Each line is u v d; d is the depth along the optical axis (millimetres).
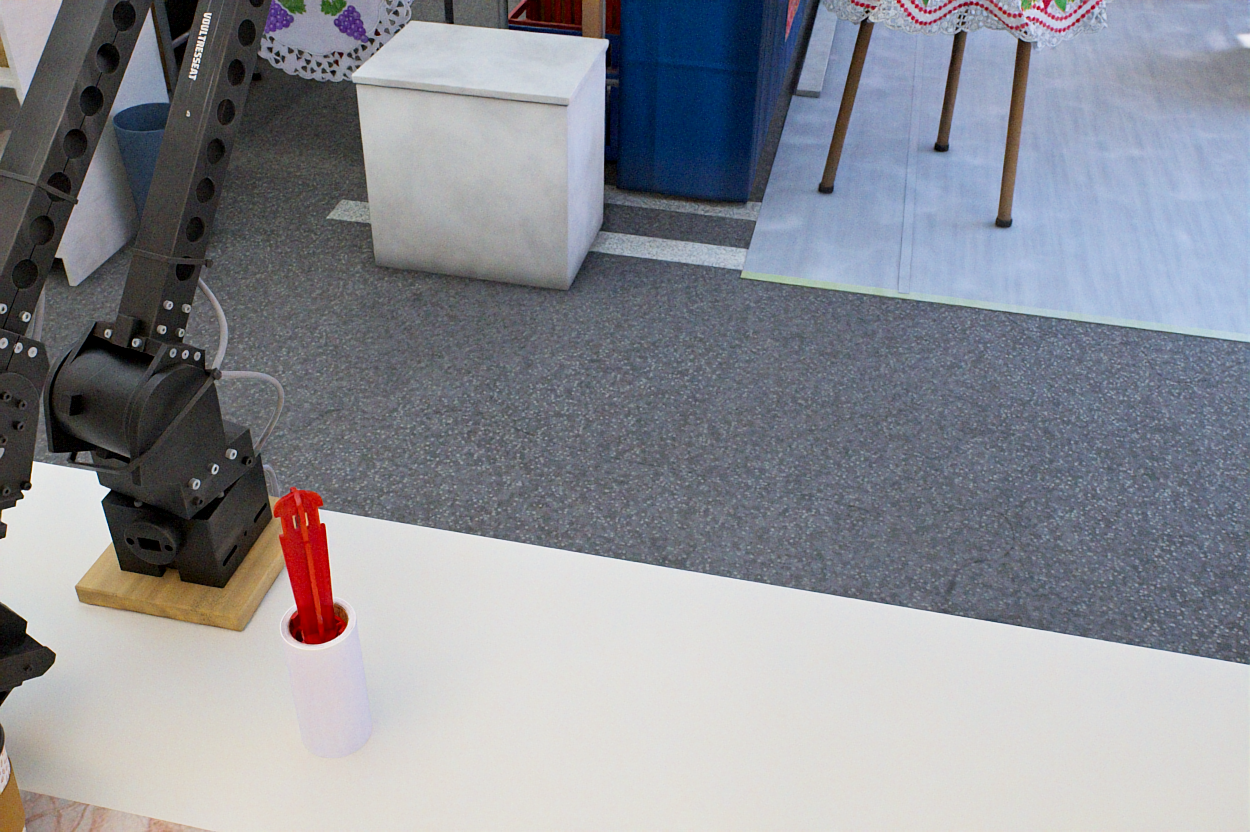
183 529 879
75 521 989
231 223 2930
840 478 2195
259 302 2641
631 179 3053
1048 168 3271
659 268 2797
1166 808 789
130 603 903
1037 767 813
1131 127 3508
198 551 889
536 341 2539
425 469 2192
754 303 2681
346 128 3395
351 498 2123
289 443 2244
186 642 886
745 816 777
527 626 906
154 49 2839
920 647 897
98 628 896
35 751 806
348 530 987
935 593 1964
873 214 3032
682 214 3017
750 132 2916
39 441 2234
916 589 1970
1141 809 788
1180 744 830
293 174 3153
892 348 2546
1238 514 2138
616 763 808
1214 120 3563
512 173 2570
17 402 702
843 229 2964
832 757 816
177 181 814
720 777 801
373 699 847
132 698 844
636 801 784
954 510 2131
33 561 951
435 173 2610
